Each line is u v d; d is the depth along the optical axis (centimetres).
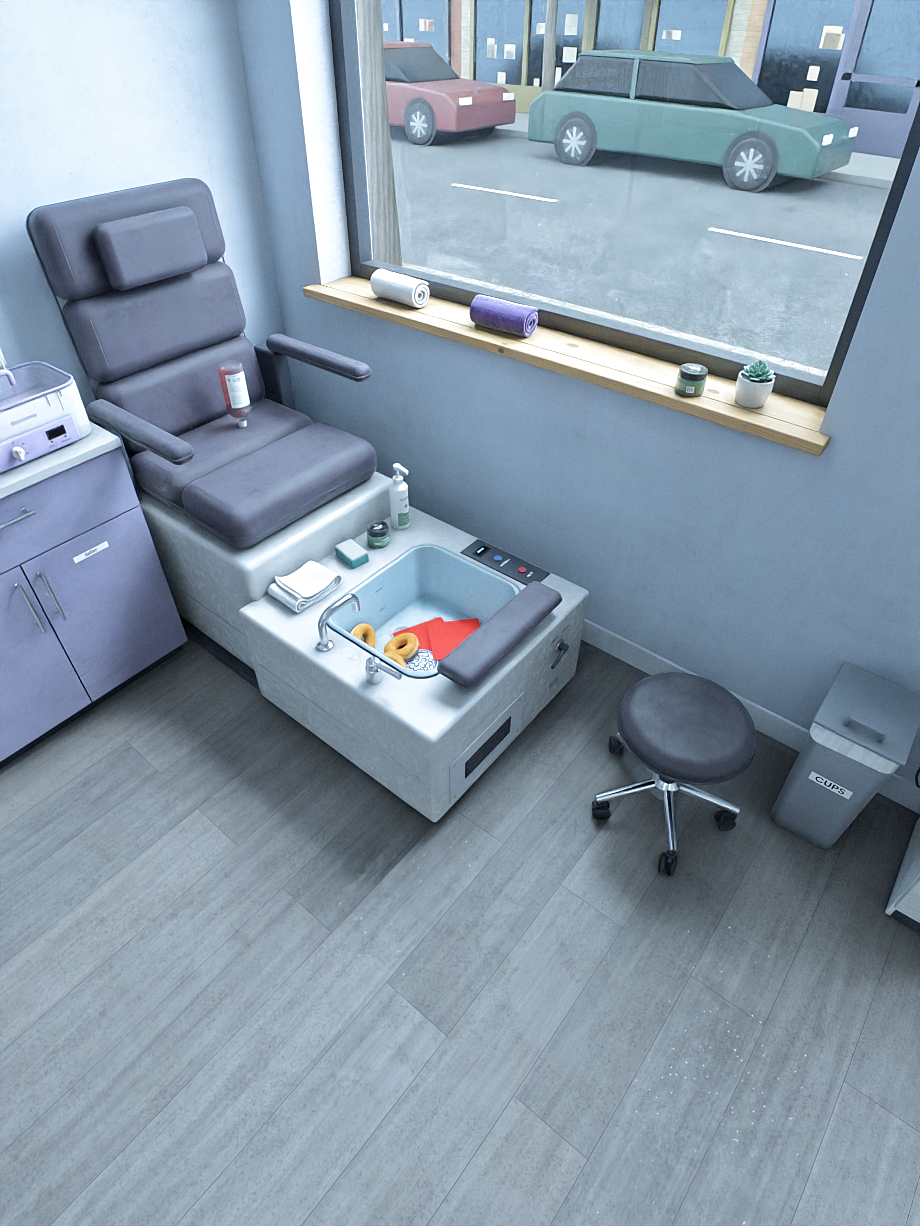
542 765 200.8
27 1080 139.3
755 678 202.0
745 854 179.7
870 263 142.1
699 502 183.5
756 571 183.3
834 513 161.6
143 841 181.5
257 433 214.3
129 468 201.2
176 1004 151.5
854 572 165.9
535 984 155.7
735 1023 149.2
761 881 174.0
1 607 171.9
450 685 170.3
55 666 191.5
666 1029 148.4
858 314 148.7
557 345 190.5
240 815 187.8
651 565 204.9
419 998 153.3
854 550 163.1
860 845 181.3
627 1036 147.5
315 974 157.0
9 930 162.9
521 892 172.1
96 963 157.8
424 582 219.1
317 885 173.1
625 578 214.0
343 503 208.8
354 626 201.6
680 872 176.0
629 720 166.6
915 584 157.8
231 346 217.5
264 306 245.6
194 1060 143.2
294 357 217.9
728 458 171.6
